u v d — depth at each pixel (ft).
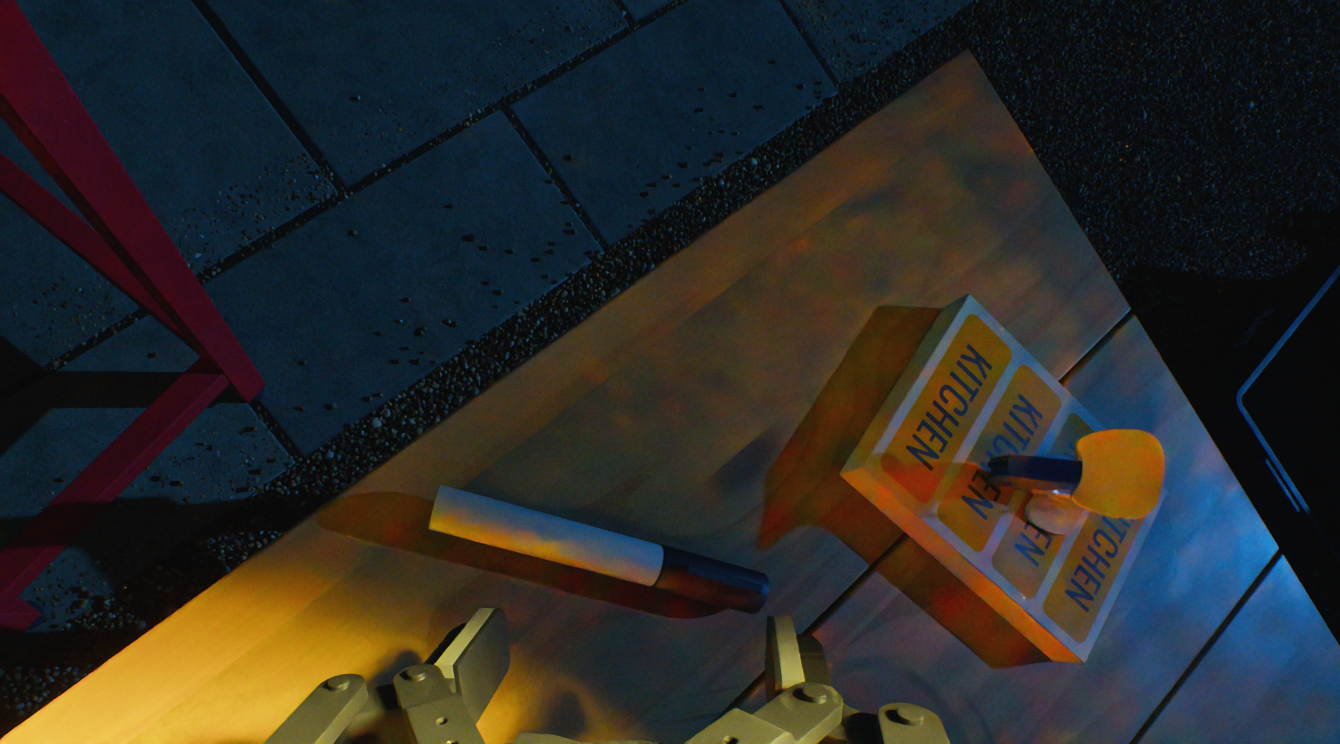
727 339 0.917
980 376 0.969
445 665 0.549
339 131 3.218
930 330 1.004
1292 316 4.341
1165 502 1.130
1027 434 0.986
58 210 2.471
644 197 3.648
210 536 2.972
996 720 1.003
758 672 0.898
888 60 4.206
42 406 2.801
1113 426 1.107
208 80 3.066
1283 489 4.128
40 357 2.813
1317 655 1.213
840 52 4.083
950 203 1.041
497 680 0.642
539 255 3.459
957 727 0.982
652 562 0.804
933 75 1.048
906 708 0.436
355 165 3.229
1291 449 4.965
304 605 0.747
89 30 2.938
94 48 2.940
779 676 0.498
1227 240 4.962
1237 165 5.058
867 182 0.999
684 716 0.865
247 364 2.693
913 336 1.005
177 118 3.020
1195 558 1.141
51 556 2.456
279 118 3.146
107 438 2.863
